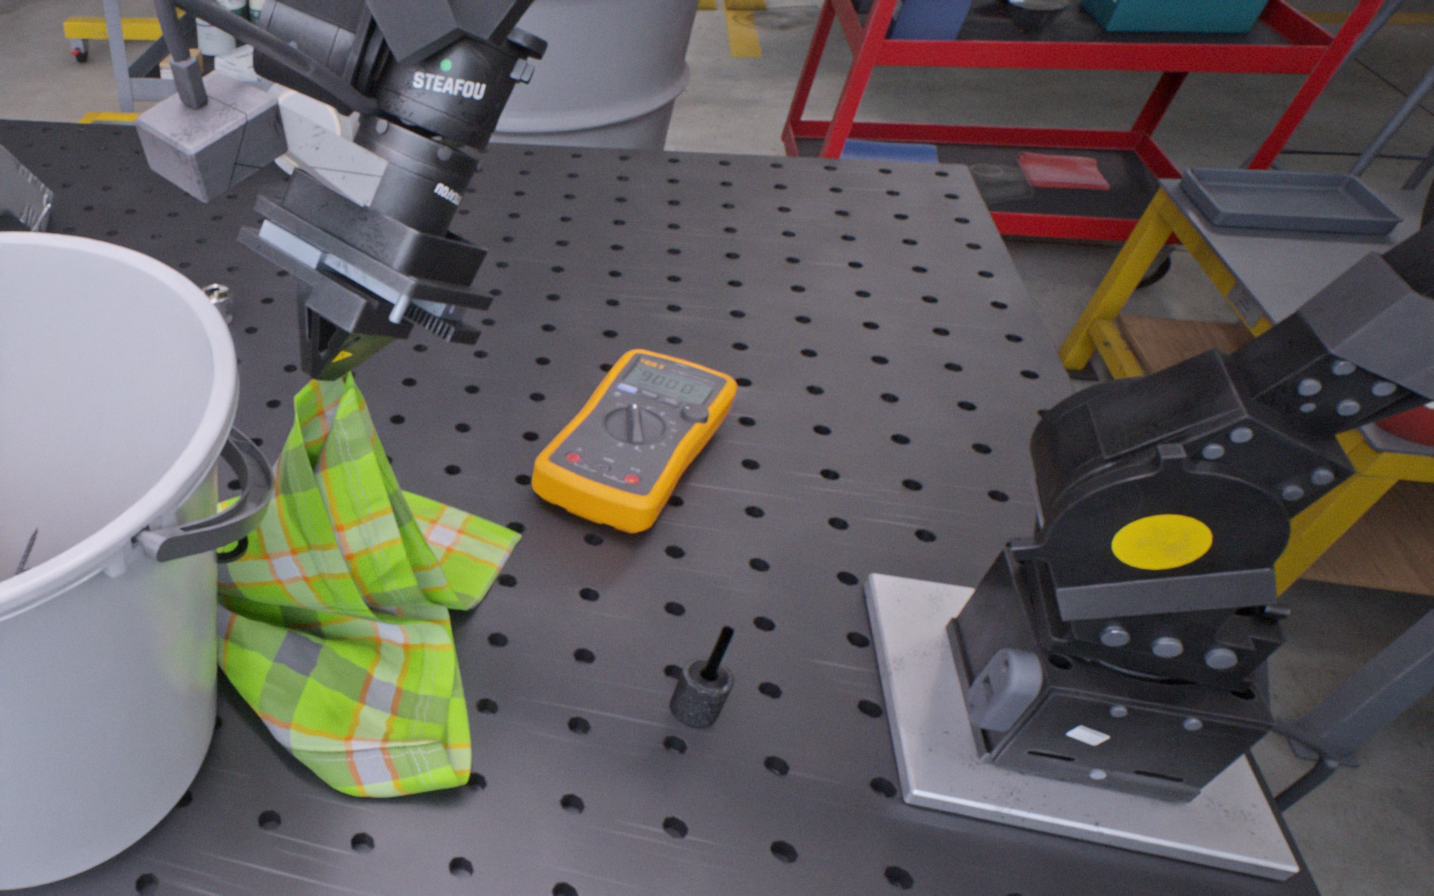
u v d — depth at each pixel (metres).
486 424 0.740
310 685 0.546
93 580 0.343
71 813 0.444
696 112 3.088
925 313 0.801
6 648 0.340
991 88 3.044
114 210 1.059
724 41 3.519
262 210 0.458
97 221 1.043
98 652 0.373
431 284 0.415
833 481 0.666
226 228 1.008
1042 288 2.230
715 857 0.480
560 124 1.757
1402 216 1.551
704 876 0.473
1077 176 2.298
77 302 0.504
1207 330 1.840
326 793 0.522
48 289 0.506
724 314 0.822
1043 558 0.420
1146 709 0.436
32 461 0.582
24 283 0.507
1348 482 1.271
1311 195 1.669
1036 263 2.307
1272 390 0.366
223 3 2.424
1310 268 1.519
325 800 0.519
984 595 0.520
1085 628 0.434
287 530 0.520
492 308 0.857
